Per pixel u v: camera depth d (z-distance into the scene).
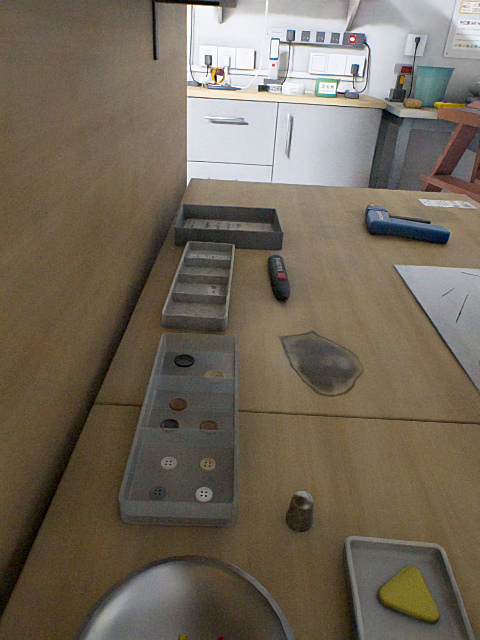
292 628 0.251
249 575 0.254
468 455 0.368
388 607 0.259
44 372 0.316
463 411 0.414
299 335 0.510
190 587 0.257
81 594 0.260
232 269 0.626
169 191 0.837
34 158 0.283
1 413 0.259
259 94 1.985
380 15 2.198
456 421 0.403
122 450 0.353
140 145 0.577
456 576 0.281
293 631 0.250
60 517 0.301
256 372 0.448
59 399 0.347
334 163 2.130
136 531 0.296
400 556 0.286
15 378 0.274
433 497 0.331
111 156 0.450
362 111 2.020
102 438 0.363
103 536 0.291
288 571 0.278
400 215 0.919
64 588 0.263
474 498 0.332
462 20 2.195
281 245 0.717
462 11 2.173
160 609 0.251
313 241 0.766
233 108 2.022
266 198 0.971
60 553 0.280
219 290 0.583
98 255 0.426
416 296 0.604
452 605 0.260
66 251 0.345
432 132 2.450
